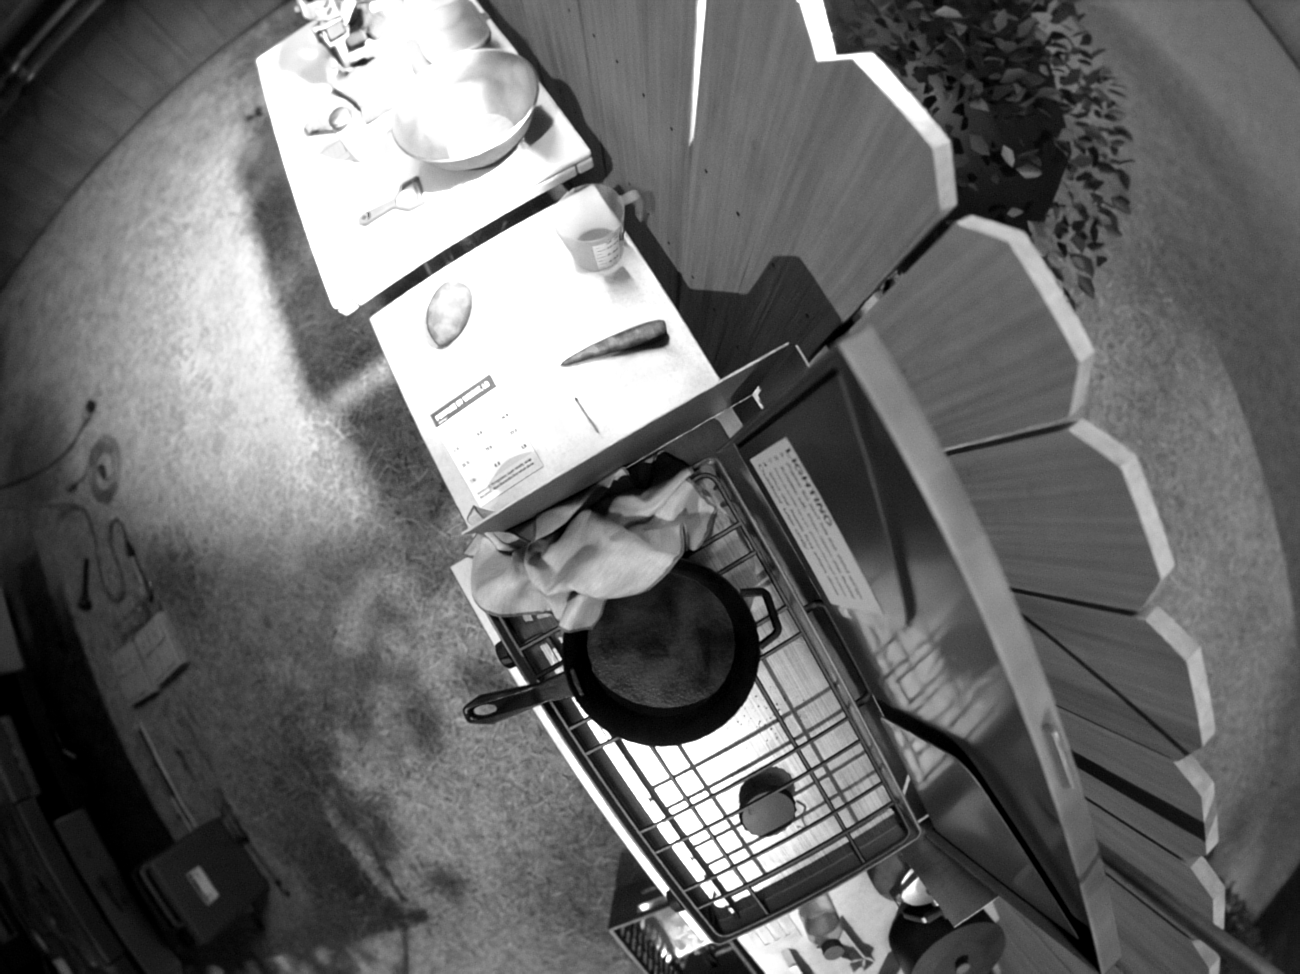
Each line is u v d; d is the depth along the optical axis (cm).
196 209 150.7
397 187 71.5
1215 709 138.9
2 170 105.7
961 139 75.8
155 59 133.4
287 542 144.1
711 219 63.5
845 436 32.8
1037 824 30.9
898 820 58.2
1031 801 30.7
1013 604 25.1
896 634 41.6
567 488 53.4
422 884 138.5
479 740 141.3
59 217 152.7
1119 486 24.8
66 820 85.4
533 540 56.1
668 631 54.5
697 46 40.2
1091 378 145.7
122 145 154.3
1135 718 30.0
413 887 138.3
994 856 38.5
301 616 142.7
